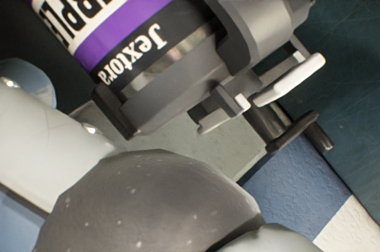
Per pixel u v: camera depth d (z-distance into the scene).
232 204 0.075
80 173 0.076
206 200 0.073
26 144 0.078
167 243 0.070
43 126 0.080
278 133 0.456
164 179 0.074
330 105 0.662
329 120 0.669
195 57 0.403
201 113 0.493
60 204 0.074
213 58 0.402
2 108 0.081
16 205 0.076
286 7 0.360
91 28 0.417
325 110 0.666
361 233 0.684
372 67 0.629
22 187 0.076
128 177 0.073
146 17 0.405
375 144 0.659
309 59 0.372
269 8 0.355
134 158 0.076
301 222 0.646
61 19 0.427
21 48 0.523
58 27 0.434
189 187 0.074
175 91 0.409
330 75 0.649
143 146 0.581
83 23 0.419
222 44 0.387
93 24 0.415
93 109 0.569
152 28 0.406
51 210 0.075
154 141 0.589
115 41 0.414
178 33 0.404
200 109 0.489
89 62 0.434
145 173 0.074
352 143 0.668
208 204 0.073
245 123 0.656
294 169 0.668
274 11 0.357
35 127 0.079
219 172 0.079
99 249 0.071
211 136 0.626
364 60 0.629
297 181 0.664
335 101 0.658
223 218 0.073
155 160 0.076
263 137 0.459
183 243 0.071
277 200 0.640
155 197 0.072
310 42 0.644
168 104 0.413
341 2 0.616
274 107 0.686
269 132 0.456
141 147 0.580
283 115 0.689
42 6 0.432
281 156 0.666
